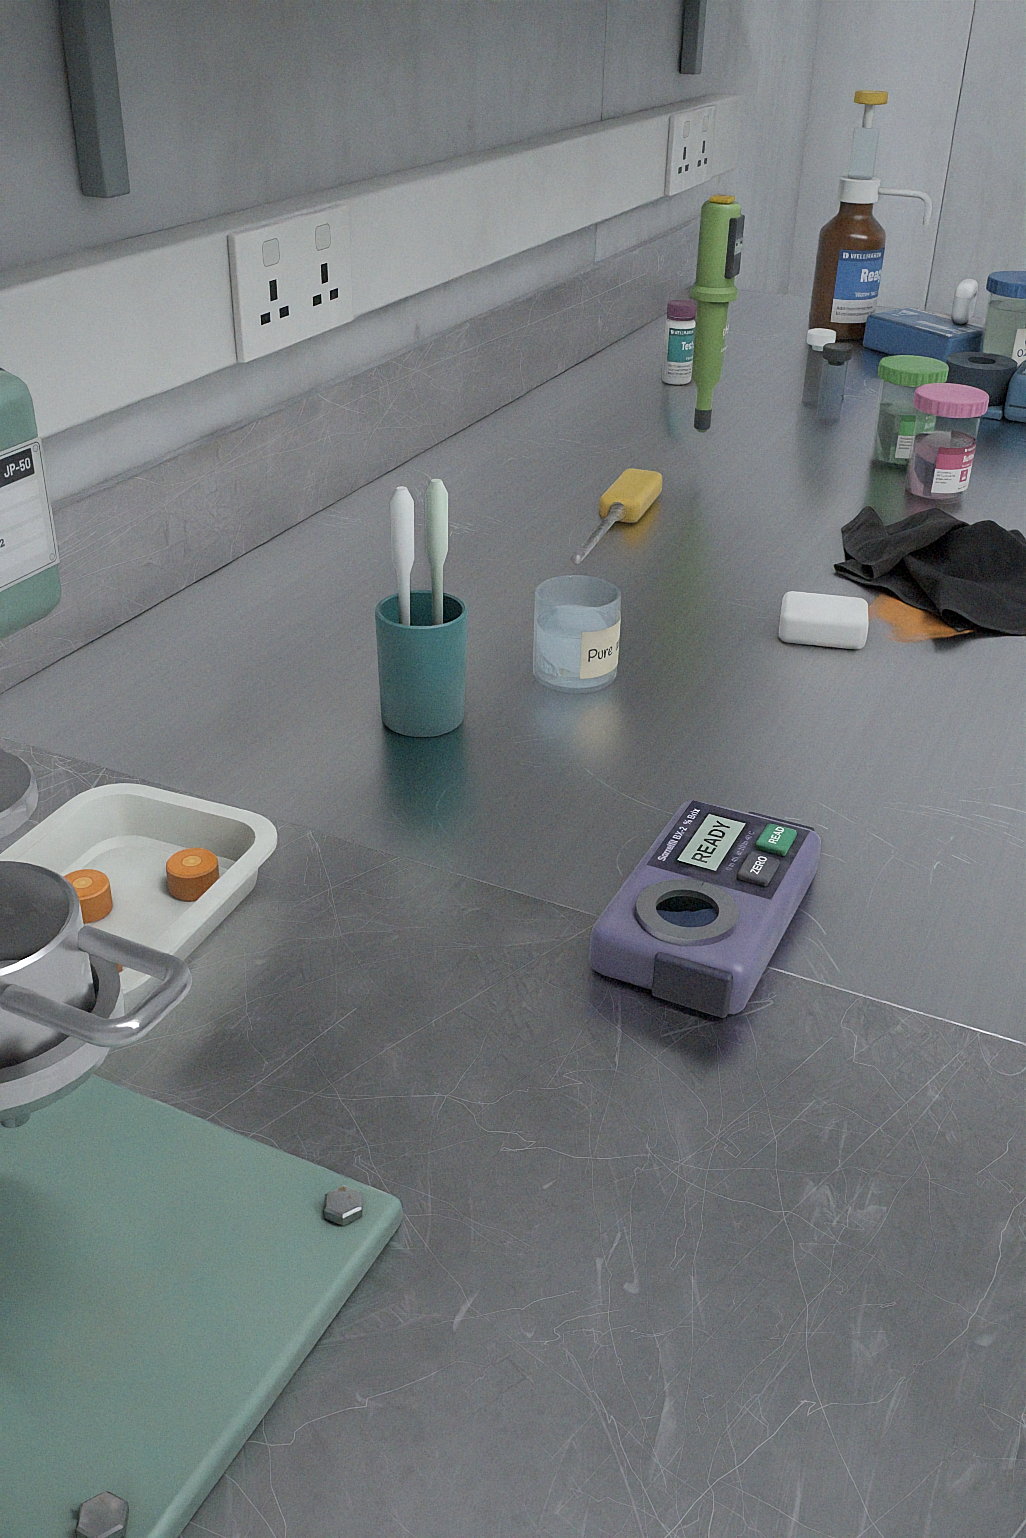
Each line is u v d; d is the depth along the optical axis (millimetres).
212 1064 619
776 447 1376
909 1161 577
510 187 1310
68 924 430
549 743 868
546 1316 509
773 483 1286
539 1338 501
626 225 1700
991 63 2125
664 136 1619
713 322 1254
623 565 1113
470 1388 484
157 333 918
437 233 1210
